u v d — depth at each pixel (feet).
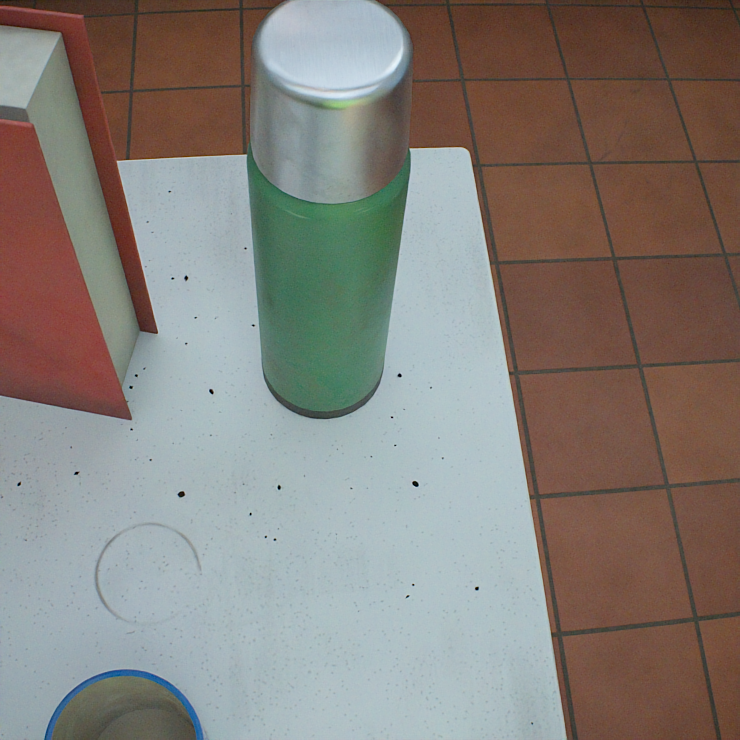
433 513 2.149
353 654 1.997
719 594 4.568
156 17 6.100
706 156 5.826
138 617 2.005
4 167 1.463
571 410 4.979
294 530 2.113
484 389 2.297
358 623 2.028
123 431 2.196
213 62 5.940
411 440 2.226
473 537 2.129
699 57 6.224
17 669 1.937
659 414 4.997
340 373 2.054
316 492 2.156
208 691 1.944
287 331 1.935
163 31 6.044
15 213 1.566
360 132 1.448
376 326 1.972
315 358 1.990
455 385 2.297
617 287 5.342
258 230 1.728
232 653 1.983
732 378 5.120
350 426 2.234
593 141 5.819
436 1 6.300
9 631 1.972
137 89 5.808
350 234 1.636
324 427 2.229
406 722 1.939
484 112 5.871
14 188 1.506
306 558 2.086
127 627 1.994
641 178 5.710
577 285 5.332
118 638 1.982
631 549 4.653
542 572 4.578
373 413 2.252
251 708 1.934
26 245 1.644
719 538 4.700
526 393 5.010
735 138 5.913
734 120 5.983
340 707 1.945
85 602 2.012
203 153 5.605
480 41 6.151
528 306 5.251
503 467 2.208
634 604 4.527
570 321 5.223
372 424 2.239
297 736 1.914
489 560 2.106
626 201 5.623
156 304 2.352
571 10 6.344
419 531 2.128
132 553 2.067
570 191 5.630
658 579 4.589
